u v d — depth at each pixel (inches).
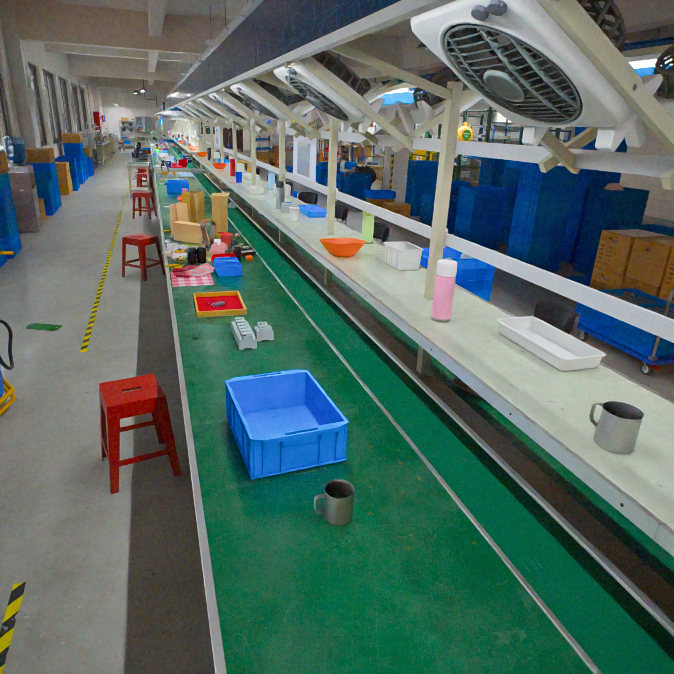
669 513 37.21
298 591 45.97
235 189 208.58
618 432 43.37
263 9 57.06
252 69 65.63
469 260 161.94
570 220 295.16
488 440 68.87
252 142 212.34
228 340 98.04
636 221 267.04
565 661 40.85
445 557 50.31
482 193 308.05
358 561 49.42
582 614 44.93
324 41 39.09
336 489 55.83
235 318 101.59
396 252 97.35
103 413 107.63
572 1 31.85
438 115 87.02
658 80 38.59
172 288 126.76
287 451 60.35
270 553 49.90
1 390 125.29
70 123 686.12
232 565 48.37
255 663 39.69
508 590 46.98
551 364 60.18
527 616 44.52
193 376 83.70
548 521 55.58
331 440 62.14
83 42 391.26
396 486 60.00
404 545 51.55
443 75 90.74
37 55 486.87
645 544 53.00
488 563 49.83
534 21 32.52
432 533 53.24
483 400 80.10
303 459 61.62
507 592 46.77
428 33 41.78
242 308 114.42
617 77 34.69
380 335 102.21
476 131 701.17
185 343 95.92
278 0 50.70
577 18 32.34
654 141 455.42
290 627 42.65
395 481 60.85
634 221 266.68
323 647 41.13
